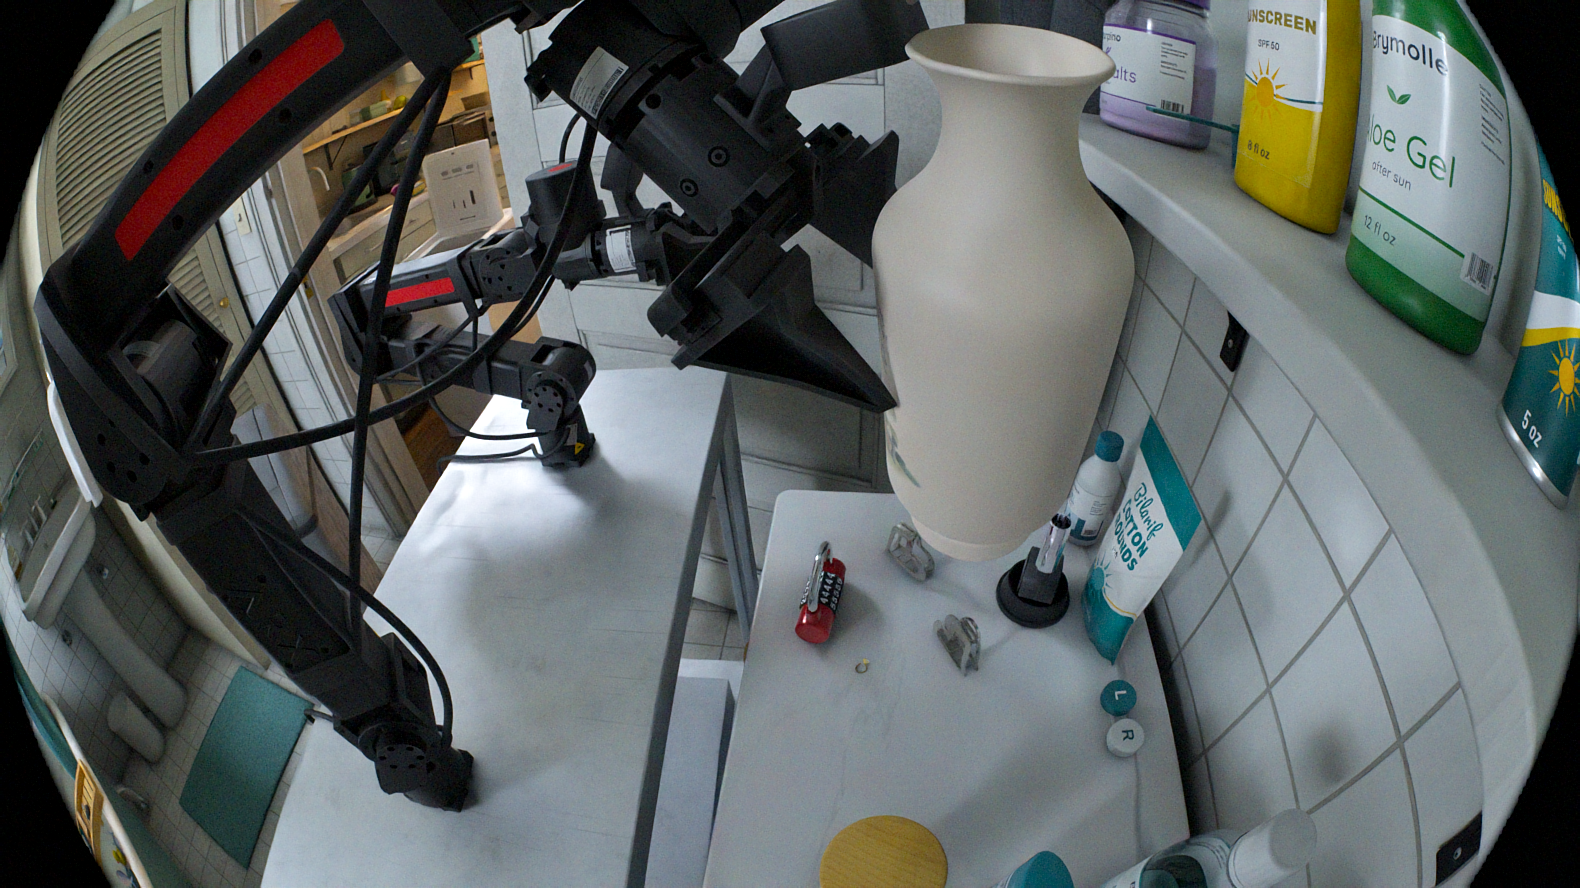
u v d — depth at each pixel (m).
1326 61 0.134
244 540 0.199
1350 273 0.141
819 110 0.741
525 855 0.343
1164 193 0.200
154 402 0.139
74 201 0.489
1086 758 0.409
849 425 1.065
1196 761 0.393
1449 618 0.058
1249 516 0.378
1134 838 0.345
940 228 0.184
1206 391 0.455
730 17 0.198
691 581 0.603
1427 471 0.071
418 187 2.130
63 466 0.814
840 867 0.289
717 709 1.102
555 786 0.391
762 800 0.411
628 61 0.189
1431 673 0.156
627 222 0.508
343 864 0.304
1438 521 0.066
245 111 0.123
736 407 1.139
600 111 0.204
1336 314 0.119
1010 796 0.394
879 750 0.439
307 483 1.084
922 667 0.497
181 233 0.127
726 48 0.220
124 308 0.120
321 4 0.118
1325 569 0.275
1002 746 0.430
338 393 1.455
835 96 0.721
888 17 0.150
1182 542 0.370
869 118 0.725
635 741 0.425
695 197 0.221
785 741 0.451
